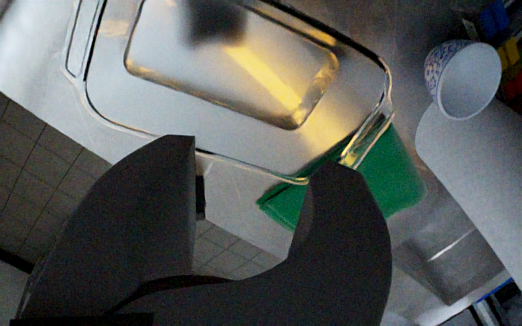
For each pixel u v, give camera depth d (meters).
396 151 0.348
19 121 1.193
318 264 0.070
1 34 0.229
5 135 1.219
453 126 0.301
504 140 0.246
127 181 0.089
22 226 1.568
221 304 0.060
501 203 0.231
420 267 0.775
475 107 0.287
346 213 0.089
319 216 0.085
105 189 0.085
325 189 0.100
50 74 0.263
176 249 0.123
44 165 1.348
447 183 0.316
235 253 1.904
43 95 0.274
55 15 0.232
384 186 0.397
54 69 0.261
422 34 0.285
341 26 0.274
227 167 0.357
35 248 1.691
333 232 0.080
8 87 0.261
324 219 0.085
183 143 0.120
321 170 0.113
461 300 0.767
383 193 0.406
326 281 0.067
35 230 1.598
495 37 0.263
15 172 1.346
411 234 0.494
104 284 0.060
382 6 0.265
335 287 0.065
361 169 0.374
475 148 0.269
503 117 0.263
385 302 0.064
